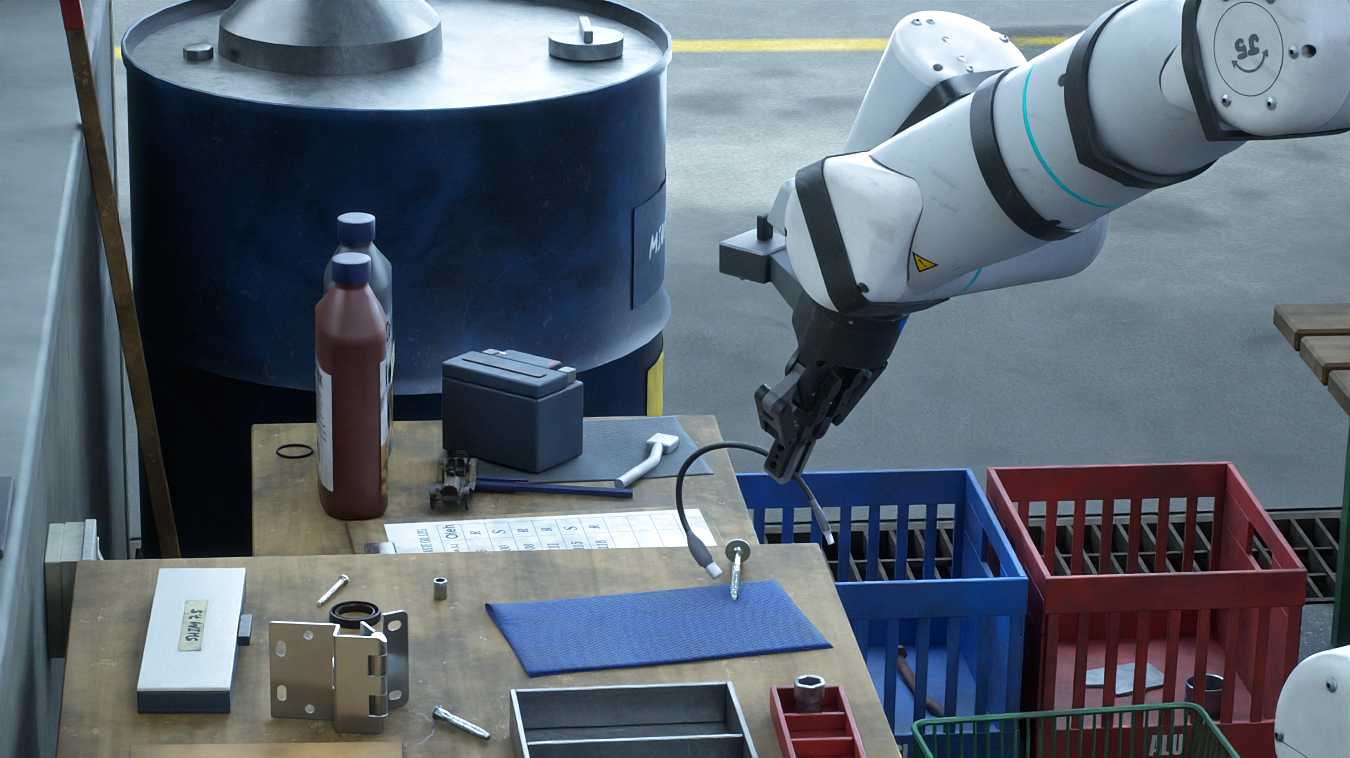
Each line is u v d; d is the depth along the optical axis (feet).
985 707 14.076
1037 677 14.113
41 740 9.123
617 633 8.696
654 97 12.683
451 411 11.216
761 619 8.792
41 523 9.343
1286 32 6.661
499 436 11.126
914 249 7.605
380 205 12.110
